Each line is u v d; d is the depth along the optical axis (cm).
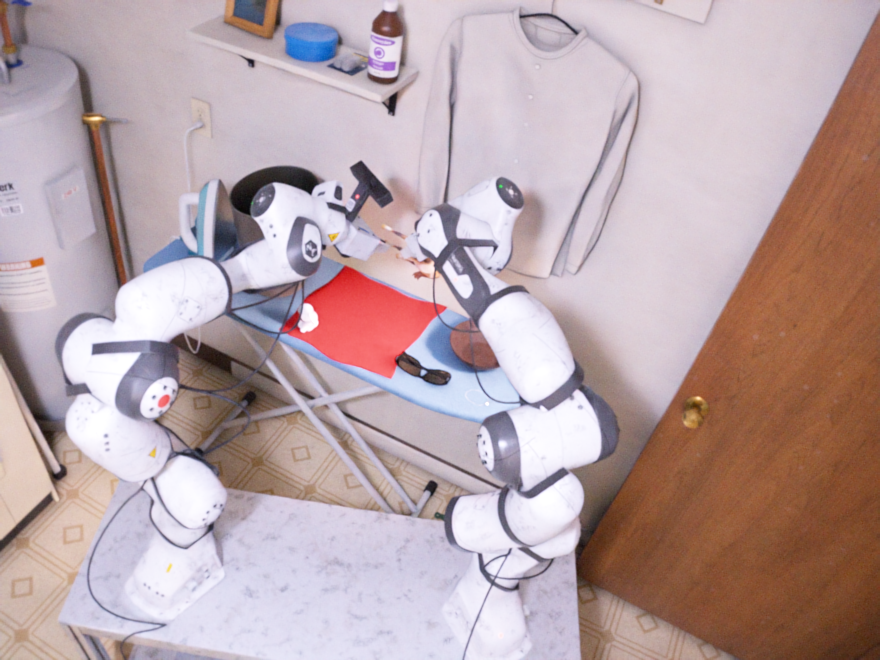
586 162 156.3
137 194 240.9
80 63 214.7
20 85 181.4
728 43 134.0
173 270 104.8
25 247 199.1
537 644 148.9
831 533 174.4
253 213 126.3
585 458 103.6
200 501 120.7
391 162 186.9
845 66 126.8
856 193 126.0
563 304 190.4
